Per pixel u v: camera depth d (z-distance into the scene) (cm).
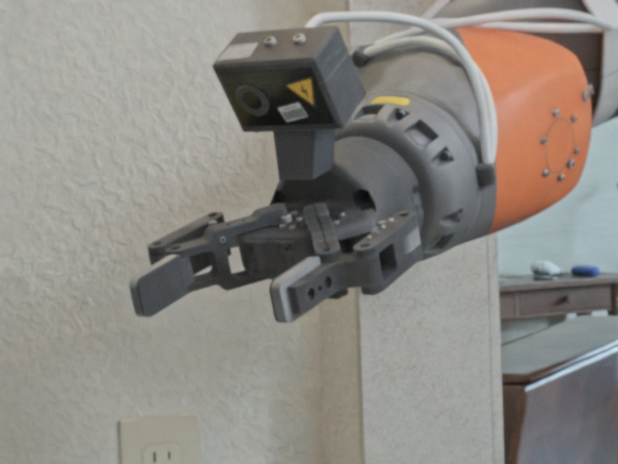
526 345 304.3
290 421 143.4
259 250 87.0
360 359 136.1
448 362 139.1
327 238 84.1
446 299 138.7
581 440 299.6
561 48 104.5
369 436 136.6
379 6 135.2
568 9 111.5
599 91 113.8
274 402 142.8
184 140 138.6
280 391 142.9
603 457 314.4
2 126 132.8
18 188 133.5
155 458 138.1
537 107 99.5
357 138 93.2
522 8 112.3
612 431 316.9
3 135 132.9
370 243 82.2
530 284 626.0
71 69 134.7
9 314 133.7
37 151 134.0
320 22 91.9
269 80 86.3
